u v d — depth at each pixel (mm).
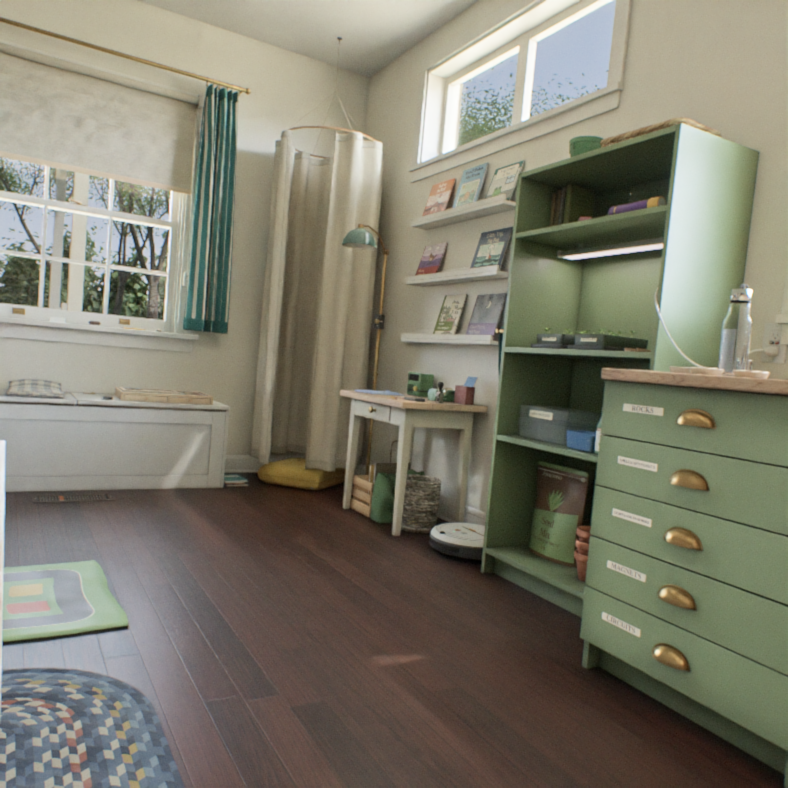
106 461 3436
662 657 1562
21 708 1394
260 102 4120
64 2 3579
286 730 1398
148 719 1388
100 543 2546
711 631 1489
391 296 4053
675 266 1951
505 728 1480
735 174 2043
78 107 3618
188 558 2454
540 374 2631
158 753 1281
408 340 3648
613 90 2580
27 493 3228
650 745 1467
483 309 3211
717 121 2222
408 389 3584
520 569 2464
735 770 1405
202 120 3809
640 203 2075
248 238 4154
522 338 2571
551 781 1305
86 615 1861
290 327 4211
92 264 3785
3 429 3203
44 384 3522
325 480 3881
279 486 3897
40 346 3656
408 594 2272
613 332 2356
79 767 1219
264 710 1468
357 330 3880
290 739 1367
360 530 3059
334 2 3568
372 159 3831
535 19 3139
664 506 1607
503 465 2580
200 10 3785
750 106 2126
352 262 3862
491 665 1786
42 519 2806
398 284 3987
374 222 3866
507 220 3133
